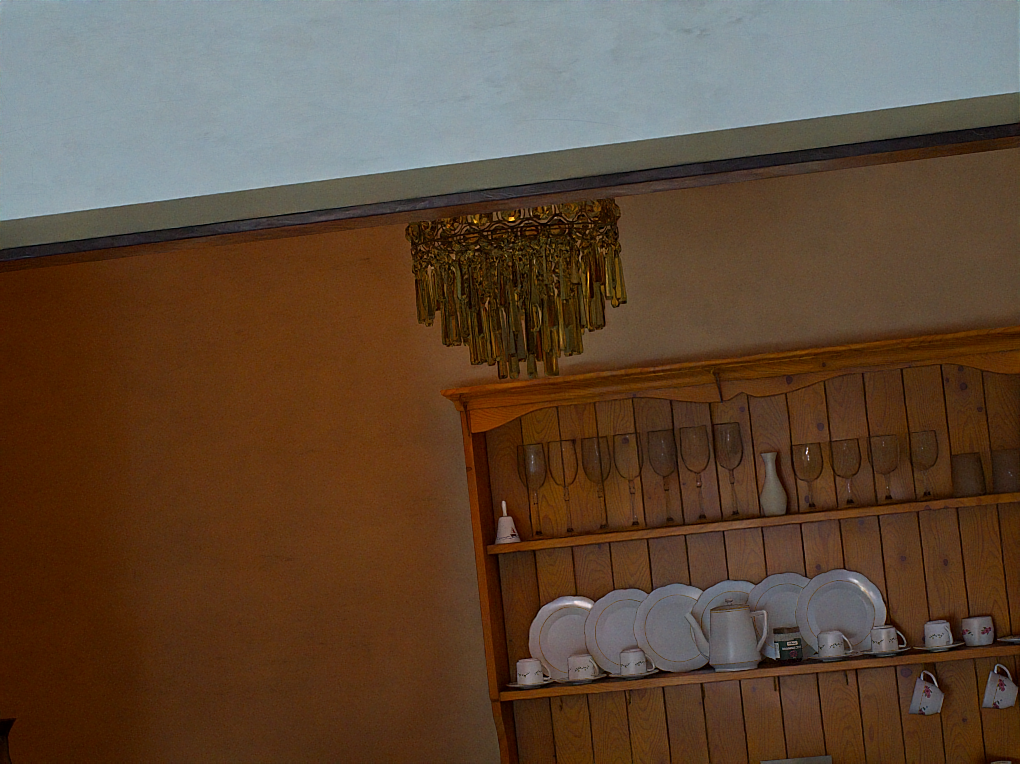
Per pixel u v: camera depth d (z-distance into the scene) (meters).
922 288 6.100
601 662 6.118
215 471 6.376
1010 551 6.012
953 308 6.086
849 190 6.136
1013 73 2.107
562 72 2.169
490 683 6.035
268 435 6.356
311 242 6.353
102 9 2.239
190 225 2.428
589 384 6.000
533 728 6.187
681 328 6.193
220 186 2.216
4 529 6.463
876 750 6.049
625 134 2.159
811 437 6.098
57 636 6.431
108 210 2.256
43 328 6.462
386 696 6.286
